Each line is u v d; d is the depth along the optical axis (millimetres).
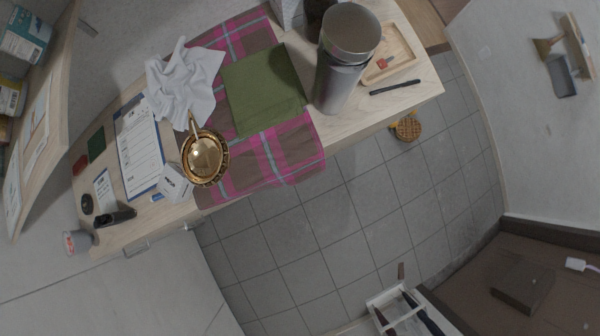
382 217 1318
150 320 593
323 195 1324
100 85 360
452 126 1340
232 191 428
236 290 1301
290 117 427
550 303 420
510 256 980
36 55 97
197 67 389
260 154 430
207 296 1073
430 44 1364
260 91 426
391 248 1310
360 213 1319
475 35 1062
